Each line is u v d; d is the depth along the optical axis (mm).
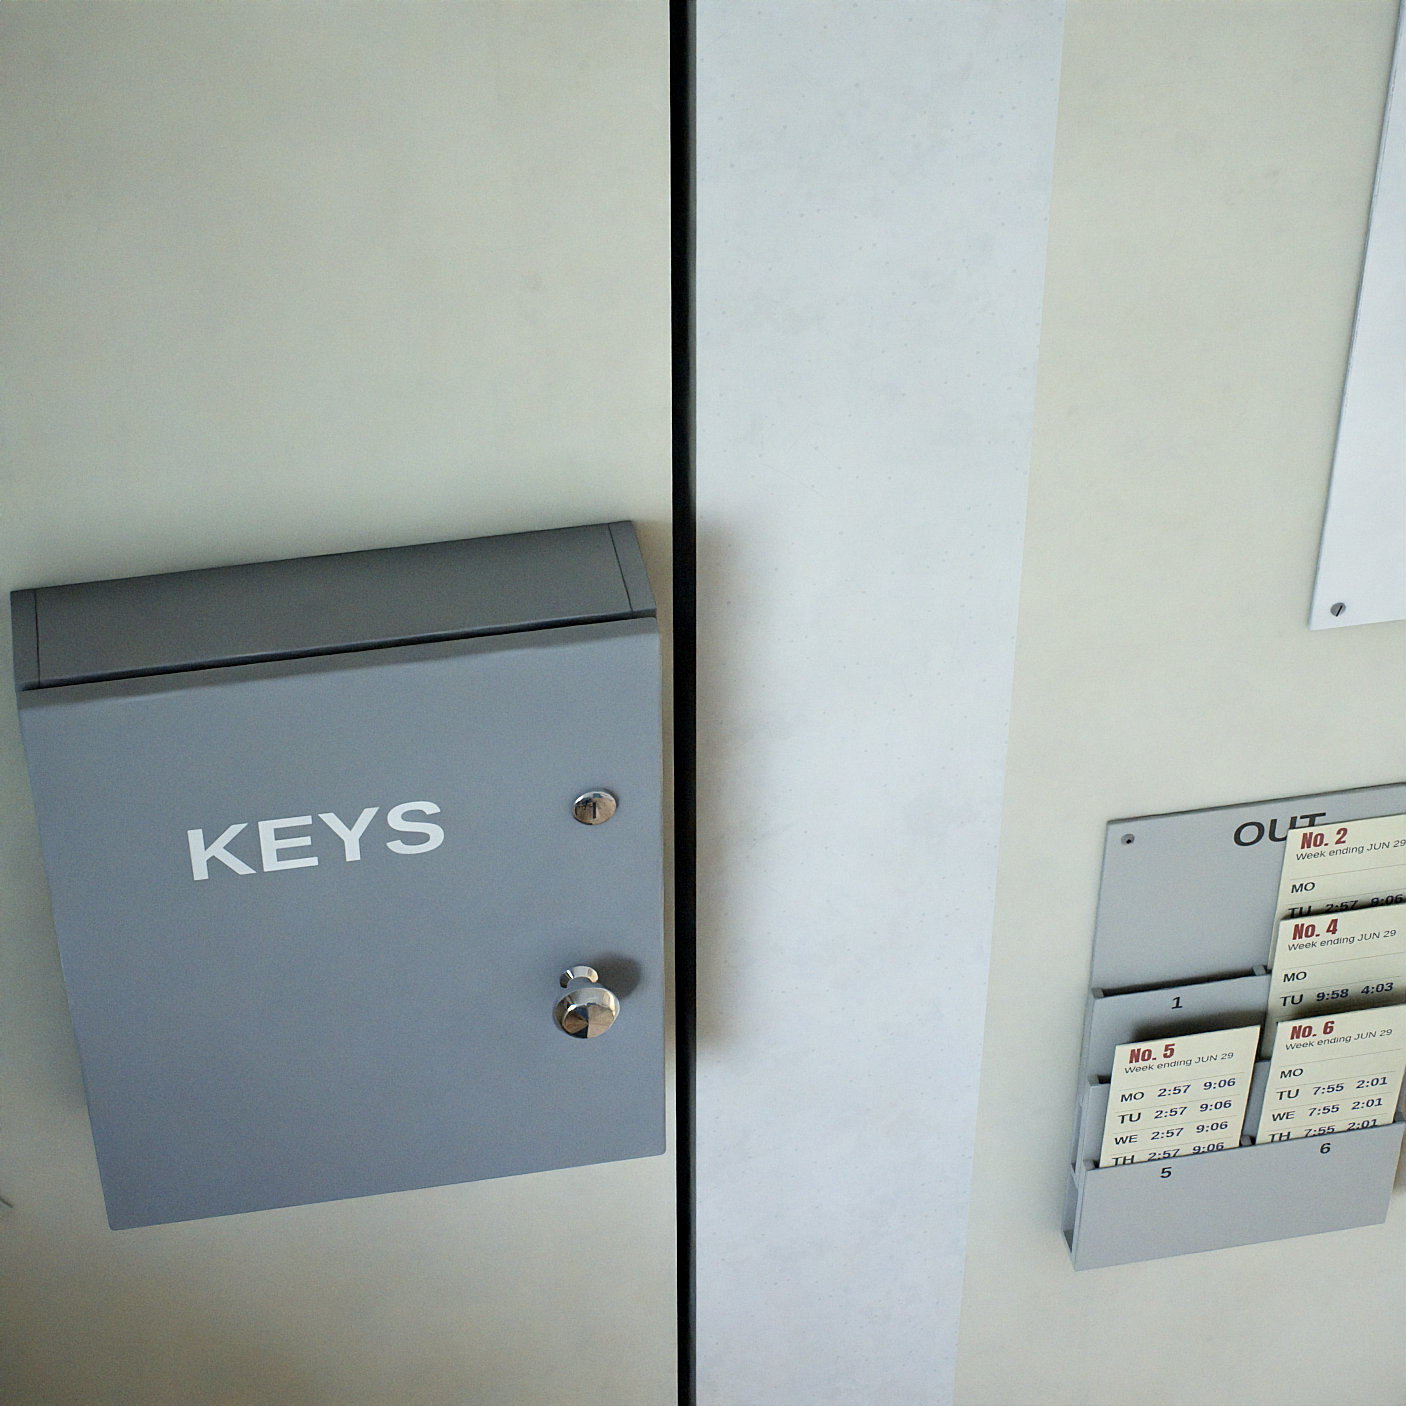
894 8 1416
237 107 1386
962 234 1498
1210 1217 1941
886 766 1701
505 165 1429
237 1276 1857
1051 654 1674
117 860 1522
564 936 1609
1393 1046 1873
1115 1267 2007
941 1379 2045
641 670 1510
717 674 1639
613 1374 1979
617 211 1455
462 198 1436
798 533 1592
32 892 1644
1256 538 1650
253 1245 1843
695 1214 1903
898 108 1449
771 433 1550
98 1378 1891
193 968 1575
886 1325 1999
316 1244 1853
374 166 1417
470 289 1466
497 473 1534
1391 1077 1892
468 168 1426
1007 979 1822
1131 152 1487
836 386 1540
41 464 1482
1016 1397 2073
